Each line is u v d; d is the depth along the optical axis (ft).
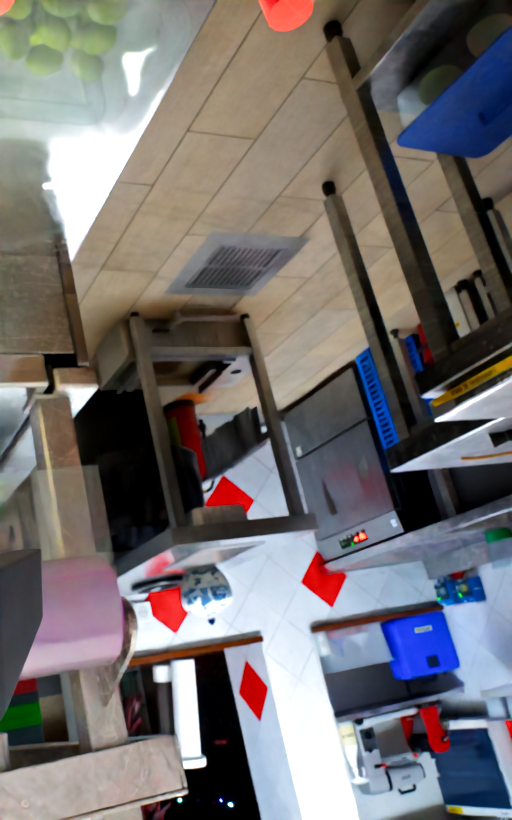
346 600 12.687
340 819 11.223
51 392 2.147
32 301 2.185
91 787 1.743
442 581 13.290
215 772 15.351
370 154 5.109
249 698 12.203
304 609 12.340
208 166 6.777
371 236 8.459
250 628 11.874
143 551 8.710
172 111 6.046
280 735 11.460
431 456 6.203
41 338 2.149
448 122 5.169
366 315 6.837
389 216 4.970
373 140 5.085
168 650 11.268
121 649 1.764
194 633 11.514
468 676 12.850
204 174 6.874
